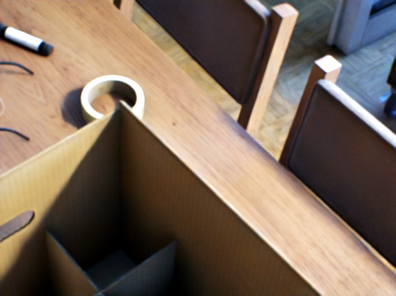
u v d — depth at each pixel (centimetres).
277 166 129.7
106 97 136.3
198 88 138.8
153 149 94.8
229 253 92.6
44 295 112.4
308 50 254.2
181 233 100.0
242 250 89.9
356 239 122.1
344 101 122.3
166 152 92.7
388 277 118.4
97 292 96.6
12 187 92.0
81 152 96.7
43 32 144.8
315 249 120.6
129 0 167.1
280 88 243.7
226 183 127.0
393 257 125.6
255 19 134.0
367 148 121.0
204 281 101.6
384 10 250.0
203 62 149.0
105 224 111.3
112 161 102.5
